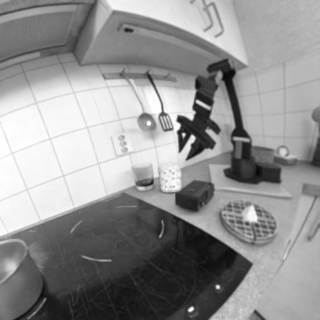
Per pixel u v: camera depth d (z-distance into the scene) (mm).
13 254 347
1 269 356
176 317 136
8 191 570
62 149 538
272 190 139
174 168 397
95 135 531
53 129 508
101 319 184
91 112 497
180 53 228
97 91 465
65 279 283
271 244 87
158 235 290
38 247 430
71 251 360
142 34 173
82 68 421
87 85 453
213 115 509
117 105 492
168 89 462
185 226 274
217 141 578
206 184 307
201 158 611
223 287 122
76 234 423
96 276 263
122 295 207
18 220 617
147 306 172
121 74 422
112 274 252
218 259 164
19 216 611
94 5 112
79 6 120
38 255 392
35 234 515
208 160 586
